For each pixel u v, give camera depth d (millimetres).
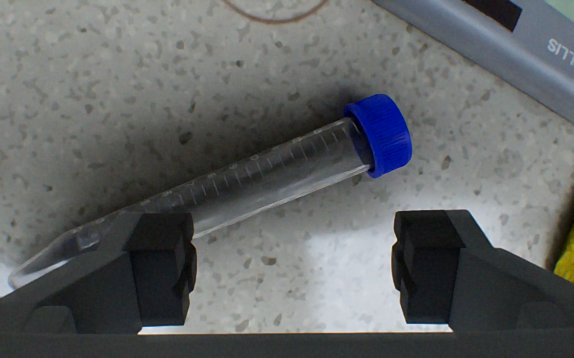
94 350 58
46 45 141
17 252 146
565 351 56
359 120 140
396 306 170
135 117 148
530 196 174
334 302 166
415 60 161
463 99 165
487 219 172
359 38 157
